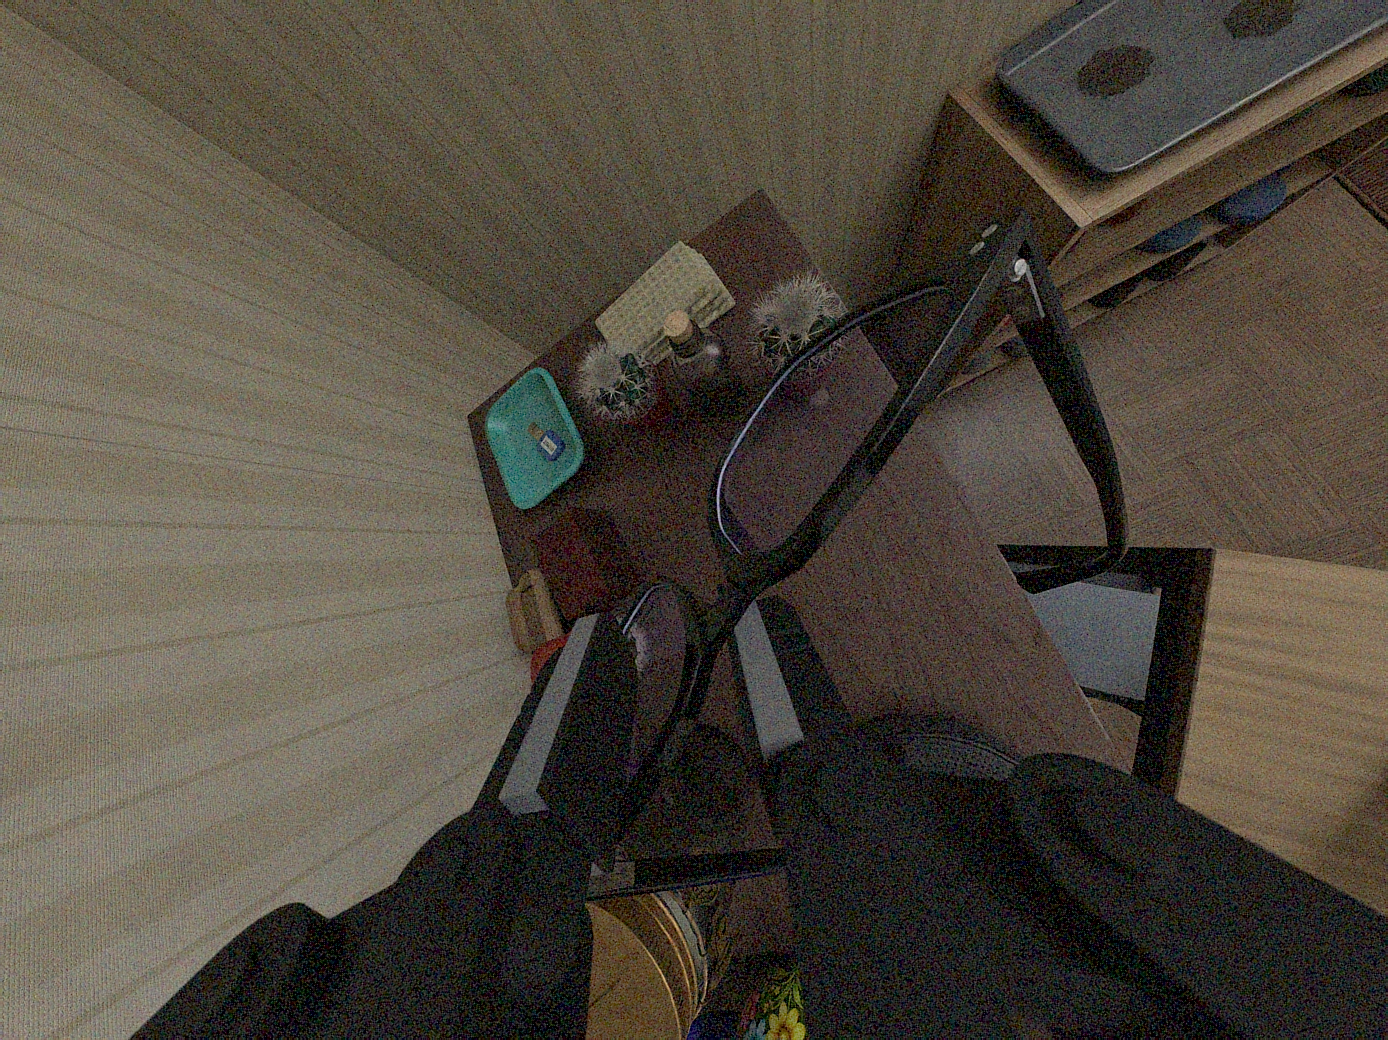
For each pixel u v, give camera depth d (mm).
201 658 152
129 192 197
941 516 213
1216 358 706
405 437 305
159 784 129
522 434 342
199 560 165
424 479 304
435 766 216
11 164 158
